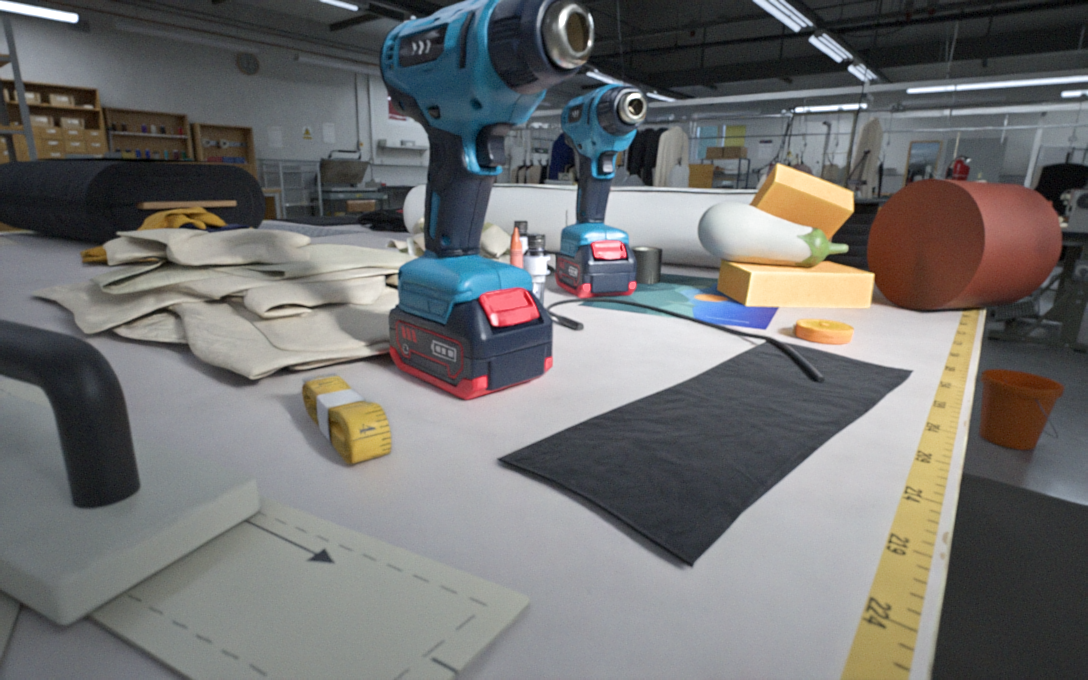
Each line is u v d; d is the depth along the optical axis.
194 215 0.938
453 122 0.358
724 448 0.300
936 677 1.227
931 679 1.221
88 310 0.533
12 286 0.720
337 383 0.341
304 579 0.202
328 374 0.357
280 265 0.598
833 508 0.258
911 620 0.191
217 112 7.795
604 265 0.688
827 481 0.281
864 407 0.358
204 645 0.173
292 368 0.406
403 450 0.305
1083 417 2.651
